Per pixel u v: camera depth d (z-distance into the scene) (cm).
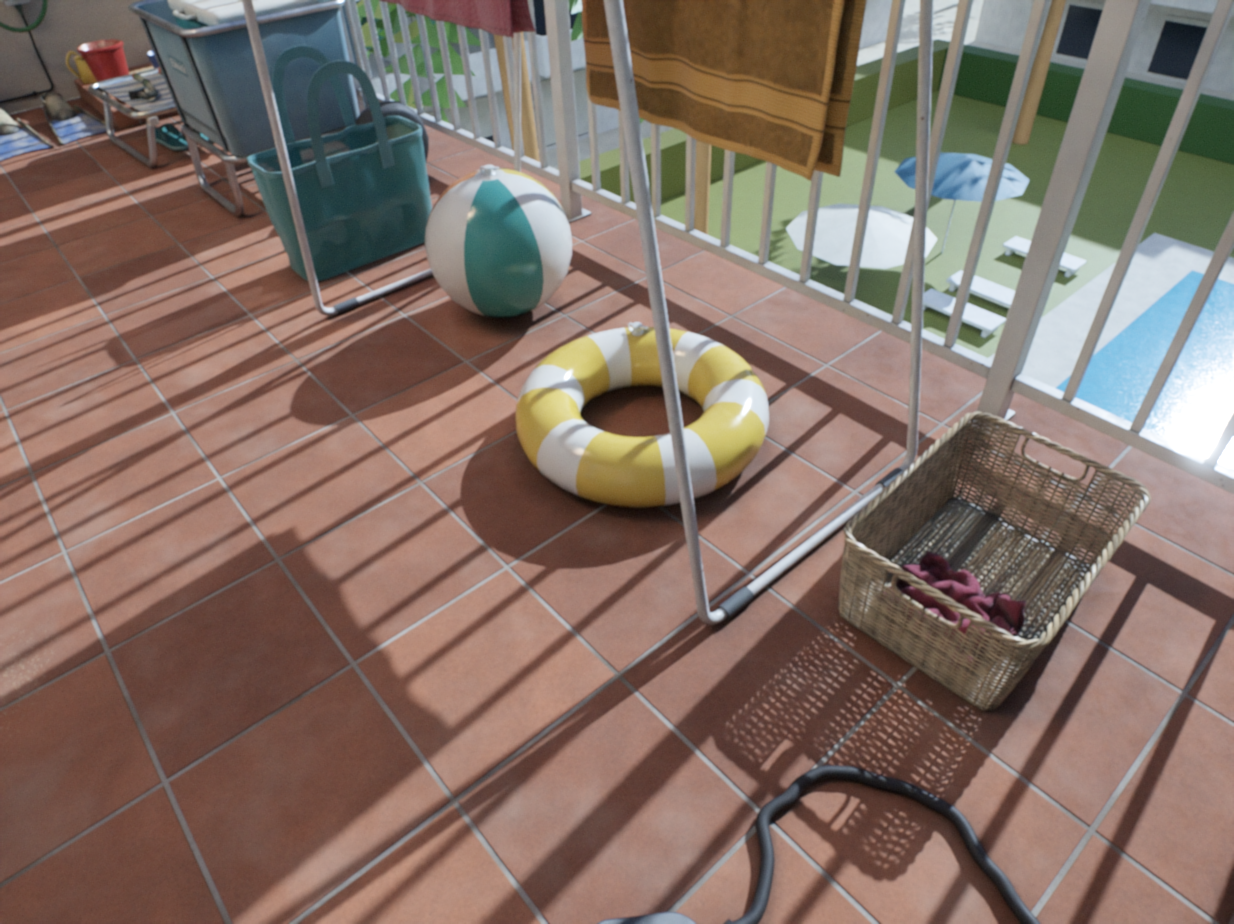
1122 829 84.5
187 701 101.0
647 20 111.7
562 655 104.5
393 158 180.4
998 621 101.8
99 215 221.0
